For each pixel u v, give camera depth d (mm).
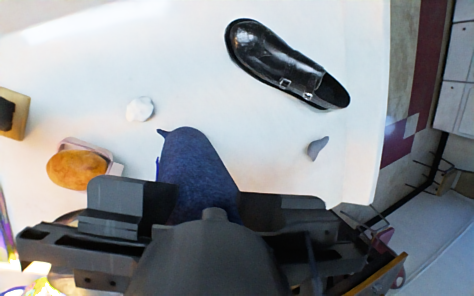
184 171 193
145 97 323
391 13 1416
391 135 1996
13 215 311
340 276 1174
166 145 285
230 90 379
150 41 301
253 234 67
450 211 2281
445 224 2133
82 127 309
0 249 309
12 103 244
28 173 299
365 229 2431
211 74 356
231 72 367
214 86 366
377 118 446
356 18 376
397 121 1950
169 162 220
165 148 275
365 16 362
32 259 60
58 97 279
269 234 83
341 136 524
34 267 362
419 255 1892
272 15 349
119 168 306
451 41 1757
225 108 389
